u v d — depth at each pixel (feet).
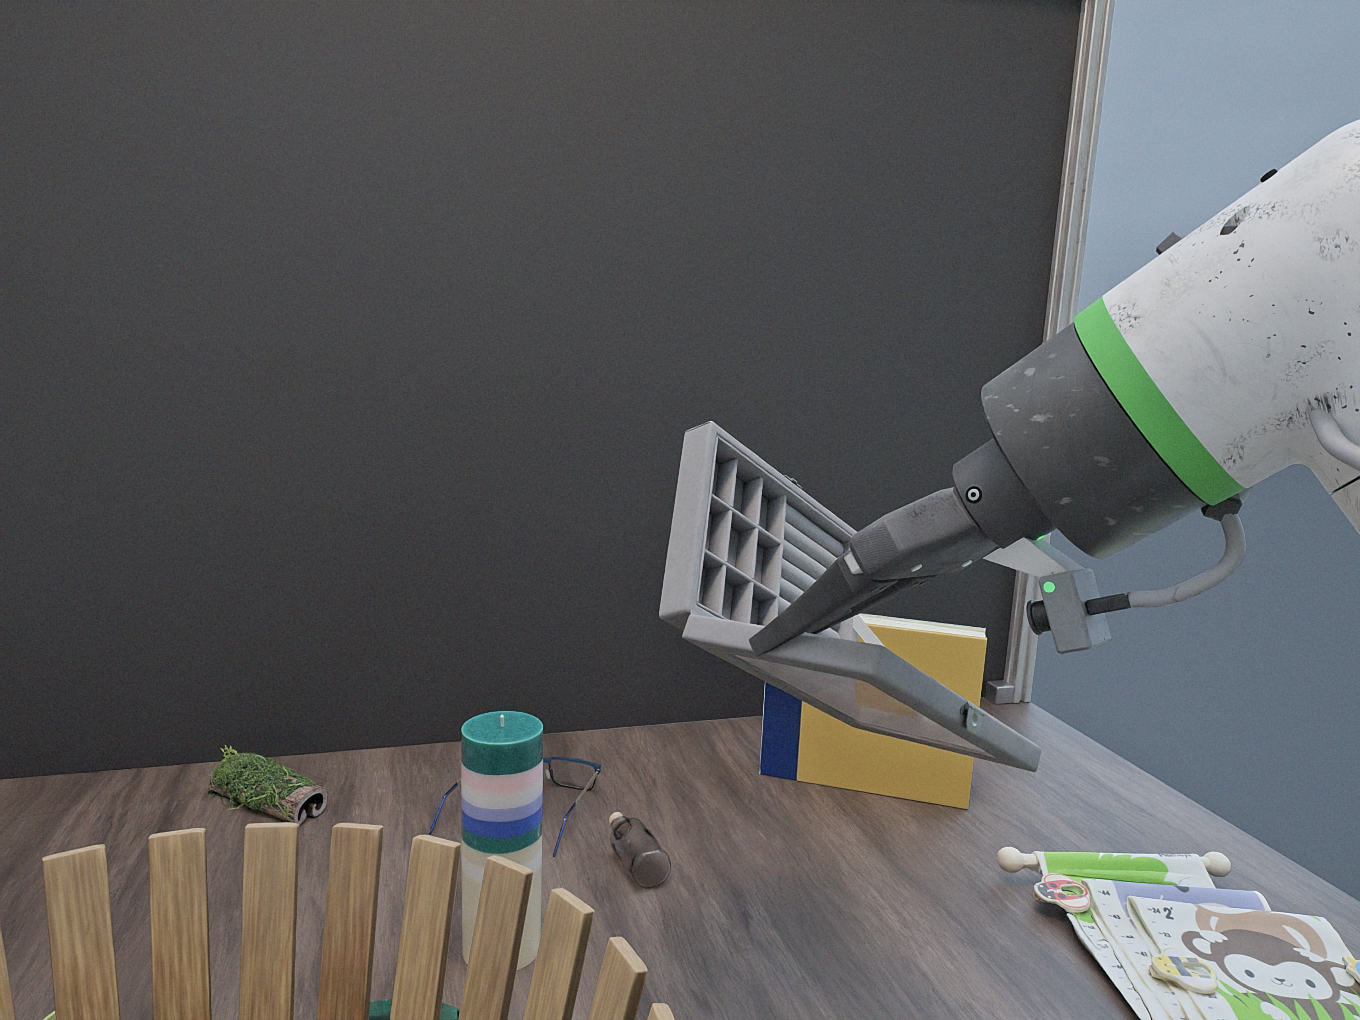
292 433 3.384
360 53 3.205
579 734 3.912
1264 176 1.206
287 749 3.605
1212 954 2.591
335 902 1.410
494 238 3.451
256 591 3.457
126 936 2.529
